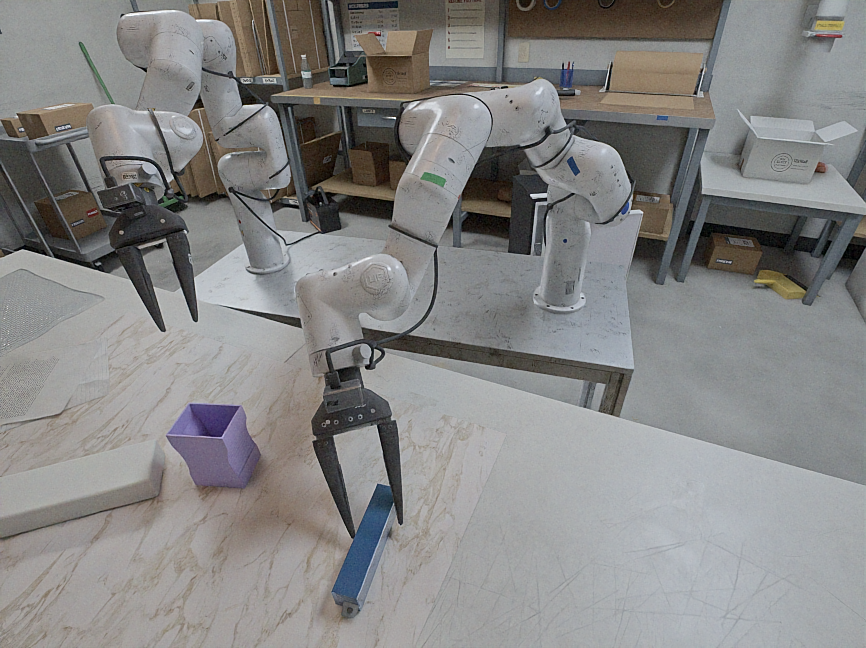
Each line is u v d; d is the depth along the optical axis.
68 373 0.856
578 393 1.869
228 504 0.620
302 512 0.607
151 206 0.634
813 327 2.185
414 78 2.701
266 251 1.226
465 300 1.105
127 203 0.576
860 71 2.266
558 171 0.805
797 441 1.626
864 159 2.406
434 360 2.070
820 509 0.584
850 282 2.442
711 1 2.357
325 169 3.867
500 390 0.790
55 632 0.488
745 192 2.171
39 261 1.274
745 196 2.180
